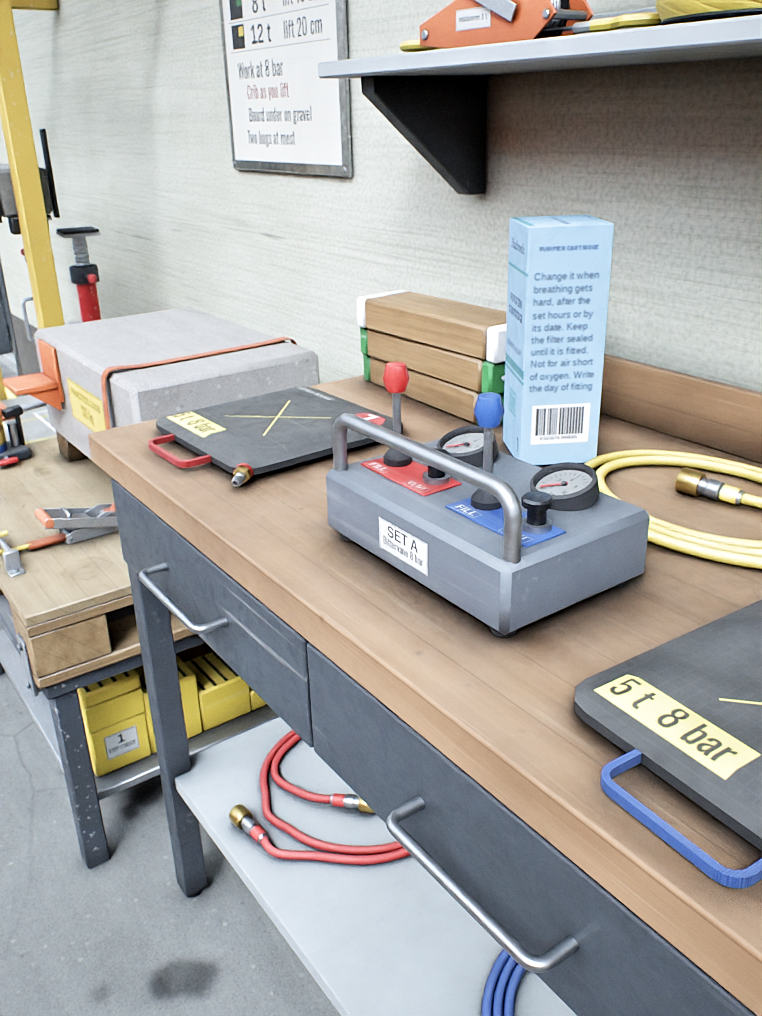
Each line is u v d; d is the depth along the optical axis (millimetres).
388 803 740
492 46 945
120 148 2468
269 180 1853
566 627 721
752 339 1043
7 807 1710
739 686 603
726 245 1039
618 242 1165
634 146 1108
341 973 1069
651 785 552
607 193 1159
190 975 1366
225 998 1329
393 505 780
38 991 1347
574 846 541
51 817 1682
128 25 2225
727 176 1017
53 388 1760
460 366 1180
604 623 726
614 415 1200
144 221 2459
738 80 978
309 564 833
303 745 1456
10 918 1471
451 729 623
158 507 1028
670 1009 511
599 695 604
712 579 788
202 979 1359
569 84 1165
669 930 490
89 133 2634
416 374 1273
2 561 1495
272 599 824
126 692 1587
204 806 1333
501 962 1065
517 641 704
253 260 1999
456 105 1258
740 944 449
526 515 746
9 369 4733
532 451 1034
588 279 960
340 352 1795
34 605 1357
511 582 674
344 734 777
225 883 1528
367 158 1560
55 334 1800
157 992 1340
